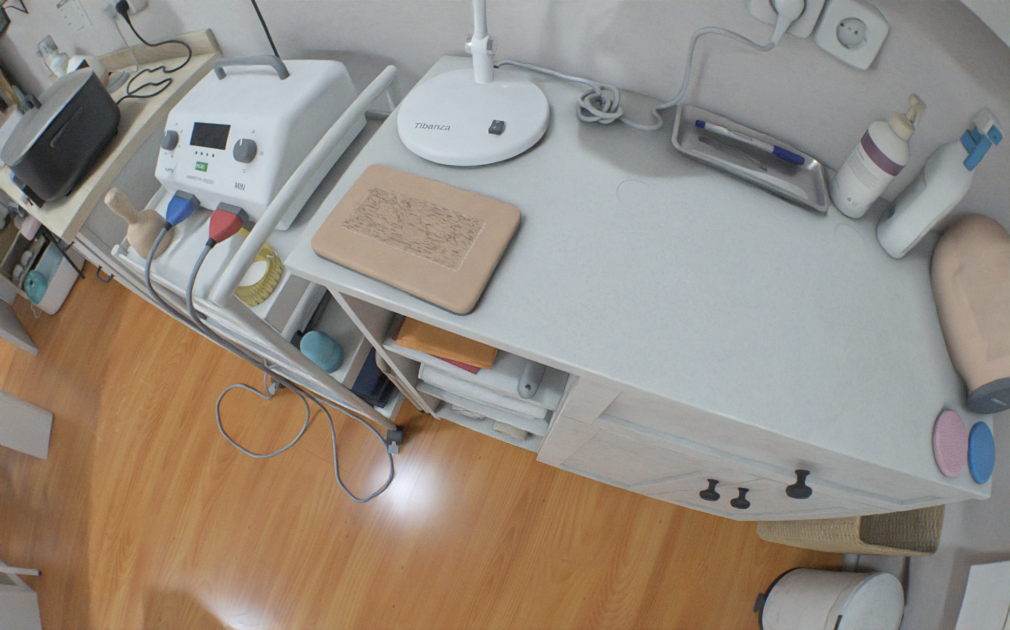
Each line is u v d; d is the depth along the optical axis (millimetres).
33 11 490
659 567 968
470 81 462
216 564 972
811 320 346
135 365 1257
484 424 1073
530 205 407
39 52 638
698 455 466
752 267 372
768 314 350
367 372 947
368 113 643
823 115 390
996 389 220
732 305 356
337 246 379
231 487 1080
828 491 425
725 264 374
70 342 1311
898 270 368
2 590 565
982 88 199
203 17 560
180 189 546
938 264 334
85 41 646
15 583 708
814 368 326
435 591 966
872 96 325
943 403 294
